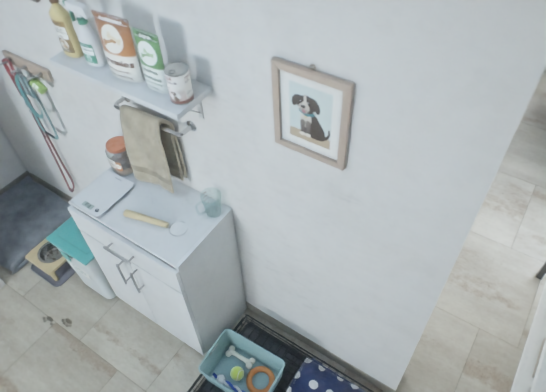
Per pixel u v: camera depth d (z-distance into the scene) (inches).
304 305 84.82
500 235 111.97
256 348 86.68
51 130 99.60
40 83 82.92
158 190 79.83
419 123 44.85
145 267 75.83
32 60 83.19
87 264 90.48
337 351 89.63
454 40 37.71
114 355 95.94
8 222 114.80
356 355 86.00
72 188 111.79
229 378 88.11
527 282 103.35
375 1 39.38
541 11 32.86
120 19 54.65
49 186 126.45
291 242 72.97
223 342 89.31
